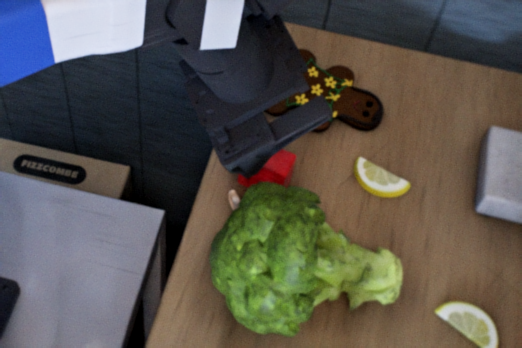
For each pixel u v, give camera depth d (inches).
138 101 50.38
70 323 31.47
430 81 35.43
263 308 24.80
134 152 55.48
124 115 52.16
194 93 25.99
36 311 31.78
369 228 30.82
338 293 26.77
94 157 57.79
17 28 17.43
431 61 36.17
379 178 31.98
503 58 37.98
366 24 39.01
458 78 35.53
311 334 28.18
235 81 23.52
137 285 32.47
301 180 32.20
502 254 30.11
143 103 50.39
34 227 34.15
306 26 40.41
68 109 53.72
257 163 27.15
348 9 38.60
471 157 32.88
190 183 56.44
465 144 33.29
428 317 28.56
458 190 31.88
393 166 32.61
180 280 29.49
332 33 37.28
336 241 27.10
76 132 55.79
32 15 17.43
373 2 37.75
